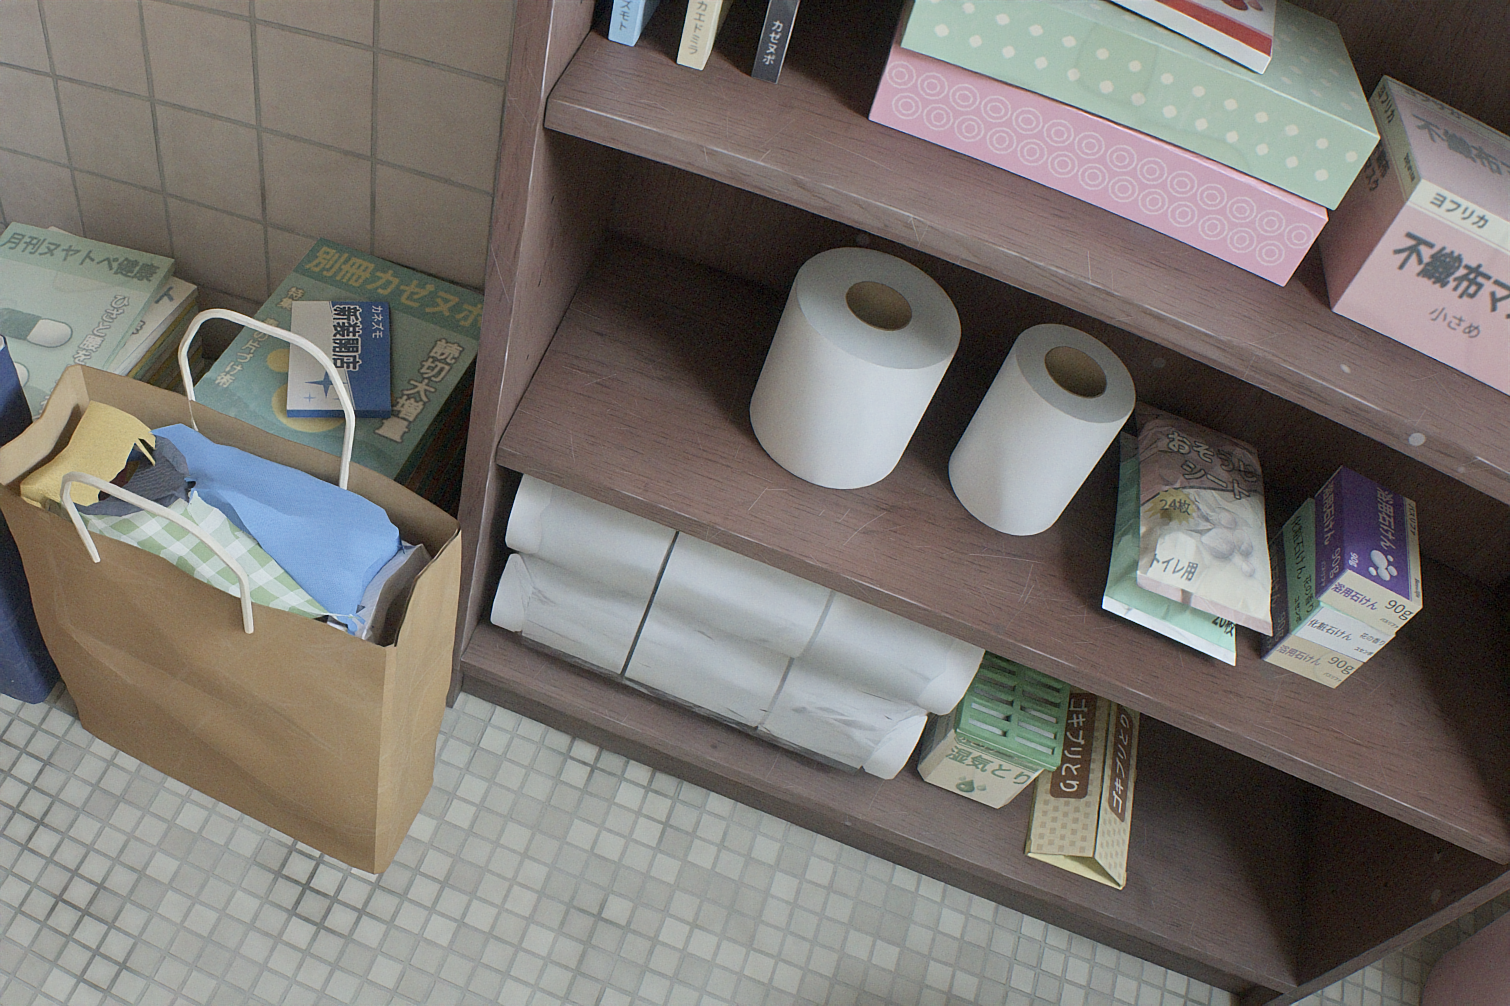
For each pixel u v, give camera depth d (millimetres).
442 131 943
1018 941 928
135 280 1131
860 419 706
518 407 802
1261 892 850
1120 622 700
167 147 1091
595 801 1017
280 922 960
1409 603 586
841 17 620
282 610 705
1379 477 709
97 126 1109
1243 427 746
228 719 841
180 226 1168
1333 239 505
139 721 945
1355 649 634
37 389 1053
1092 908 854
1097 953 917
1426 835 704
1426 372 471
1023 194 533
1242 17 455
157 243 1202
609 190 850
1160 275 502
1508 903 901
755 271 868
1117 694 681
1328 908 801
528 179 603
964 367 825
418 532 783
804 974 924
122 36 1008
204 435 823
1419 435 453
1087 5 472
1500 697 654
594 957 939
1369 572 597
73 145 1143
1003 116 523
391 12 876
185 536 753
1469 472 449
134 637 820
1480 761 628
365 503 764
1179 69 459
